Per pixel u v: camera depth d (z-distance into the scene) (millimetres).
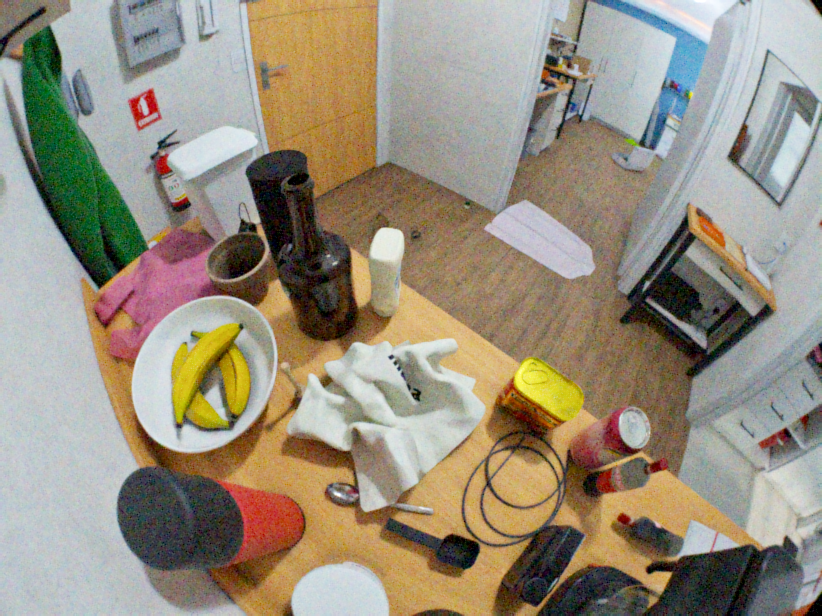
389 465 316
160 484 128
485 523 337
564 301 1719
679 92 2855
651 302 1492
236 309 443
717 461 1051
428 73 1754
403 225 2037
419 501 356
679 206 1197
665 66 2578
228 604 201
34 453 114
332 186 2238
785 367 624
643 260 1549
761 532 617
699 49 2105
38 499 86
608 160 3099
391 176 2402
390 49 1762
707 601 66
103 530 139
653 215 1502
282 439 396
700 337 1332
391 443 327
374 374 374
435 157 2216
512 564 300
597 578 246
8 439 87
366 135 2172
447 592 280
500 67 1435
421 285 1740
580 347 1535
